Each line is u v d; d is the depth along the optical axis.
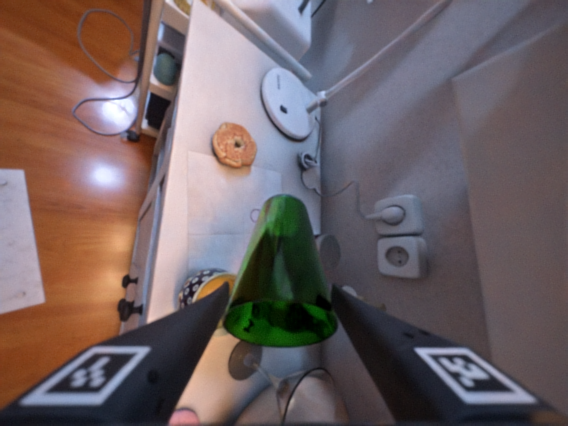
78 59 0.894
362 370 0.423
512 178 0.192
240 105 0.420
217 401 0.322
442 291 0.338
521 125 0.192
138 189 0.984
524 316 0.175
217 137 0.346
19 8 0.796
